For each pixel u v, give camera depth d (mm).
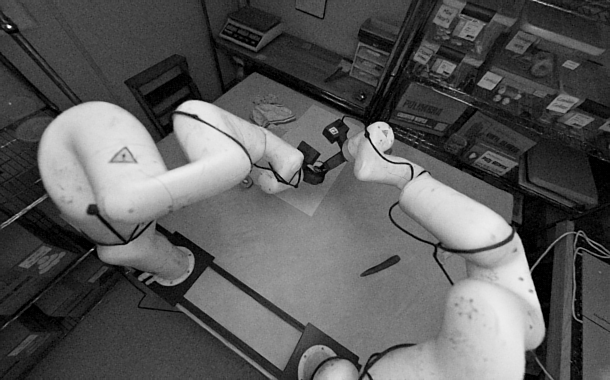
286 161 553
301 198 946
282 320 714
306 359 641
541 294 1156
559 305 857
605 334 805
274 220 883
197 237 818
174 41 1442
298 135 1126
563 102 884
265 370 647
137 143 284
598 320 828
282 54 1521
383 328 733
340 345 675
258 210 897
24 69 950
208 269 767
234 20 1520
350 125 1203
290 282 774
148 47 1326
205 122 314
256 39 1476
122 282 1495
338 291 776
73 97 753
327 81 1415
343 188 994
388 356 352
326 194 969
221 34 1505
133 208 259
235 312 712
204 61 1713
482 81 971
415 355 316
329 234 878
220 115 340
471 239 312
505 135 1161
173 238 781
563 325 808
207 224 846
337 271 810
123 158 264
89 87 1173
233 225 855
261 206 908
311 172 739
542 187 1137
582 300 861
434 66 1022
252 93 1251
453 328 272
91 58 1122
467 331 256
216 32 1682
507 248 323
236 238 831
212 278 754
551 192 1160
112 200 247
